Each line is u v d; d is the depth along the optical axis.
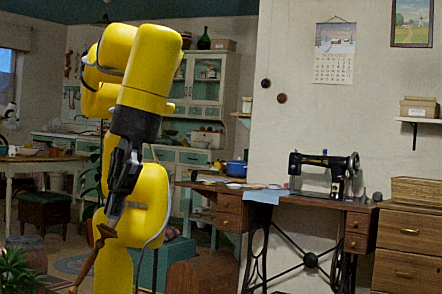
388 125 3.142
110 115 1.233
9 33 6.749
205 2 5.634
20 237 1.527
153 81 0.823
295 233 3.437
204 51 6.074
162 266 3.460
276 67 3.520
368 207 2.768
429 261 2.588
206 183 3.333
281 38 3.504
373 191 3.183
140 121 0.821
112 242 1.269
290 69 3.470
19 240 1.481
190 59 6.191
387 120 3.146
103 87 1.219
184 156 5.994
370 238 2.796
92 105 1.205
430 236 2.589
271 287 3.516
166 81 0.838
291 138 3.461
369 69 3.204
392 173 3.126
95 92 1.185
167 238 3.545
